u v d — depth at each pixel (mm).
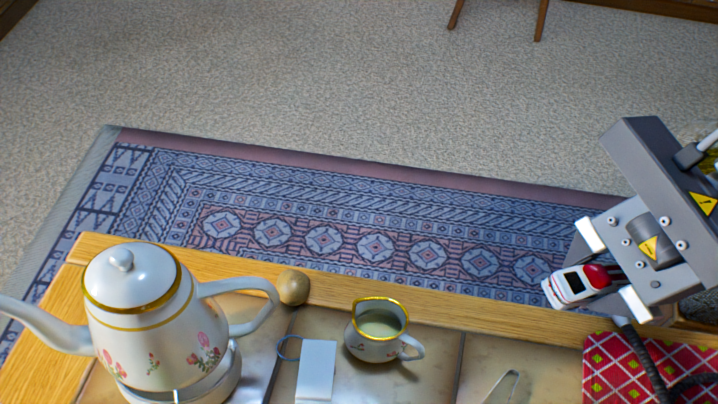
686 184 378
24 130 1748
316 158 1731
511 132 1841
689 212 369
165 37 2022
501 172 1744
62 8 2091
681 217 374
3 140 1722
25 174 1654
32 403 745
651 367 788
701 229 364
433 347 819
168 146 1730
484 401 778
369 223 1607
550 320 851
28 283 1457
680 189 374
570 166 1772
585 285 511
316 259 1534
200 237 1554
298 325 828
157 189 1638
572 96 1951
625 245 483
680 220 375
